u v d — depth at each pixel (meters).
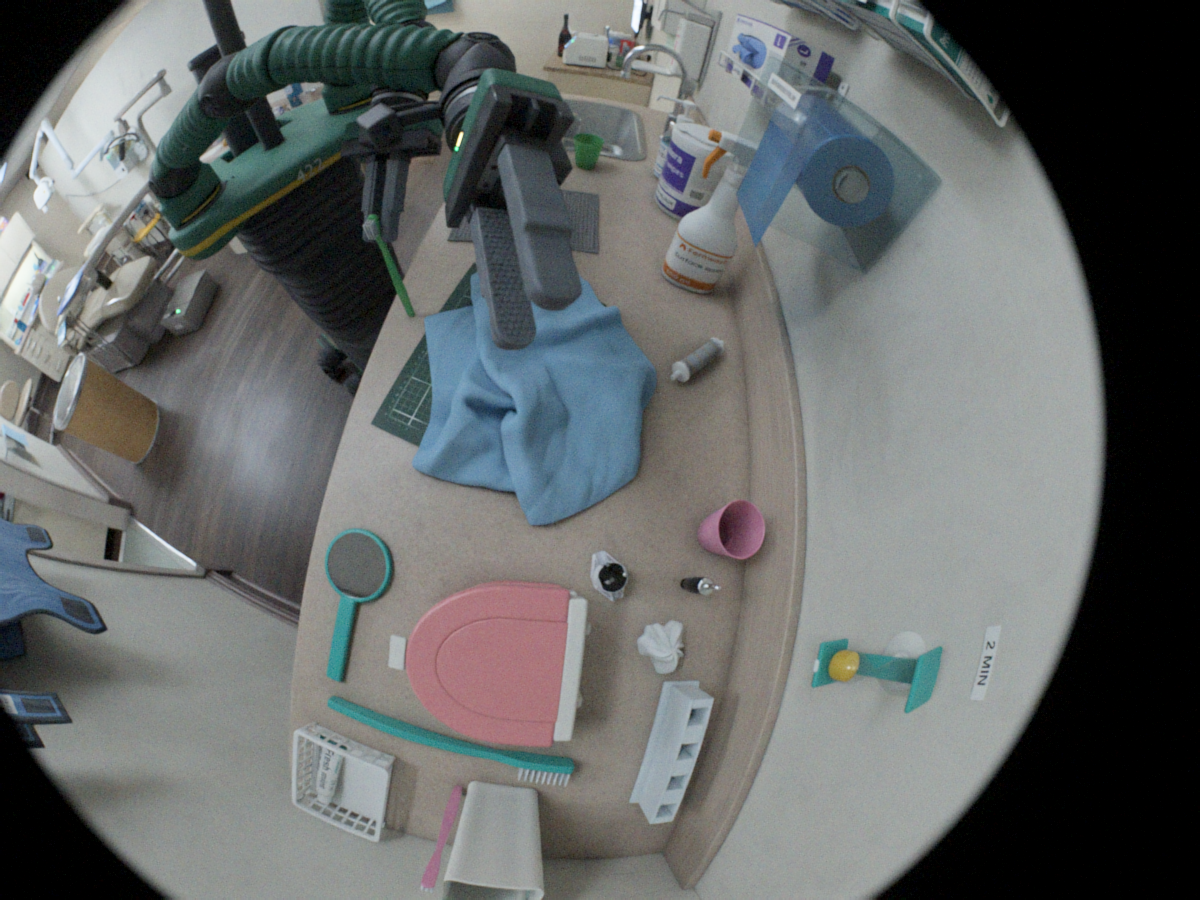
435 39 0.165
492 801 0.257
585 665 0.351
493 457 0.410
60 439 1.373
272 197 0.445
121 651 0.296
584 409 0.450
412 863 0.198
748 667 0.302
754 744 0.227
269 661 0.648
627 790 0.286
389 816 0.266
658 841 0.244
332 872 0.135
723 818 0.191
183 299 1.487
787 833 0.110
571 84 1.340
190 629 0.574
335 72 0.182
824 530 0.273
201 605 0.750
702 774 0.277
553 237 0.150
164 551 1.168
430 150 0.305
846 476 0.256
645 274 0.532
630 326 0.496
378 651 0.355
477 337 0.454
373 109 0.169
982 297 0.084
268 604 0.996
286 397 1.436
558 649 0.277
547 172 0.154
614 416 0.433
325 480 1.312
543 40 1.877
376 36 0.156
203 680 0.412
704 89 0.598
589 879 0.195
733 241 0.409
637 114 0.773
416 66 0.187
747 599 0.355
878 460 0.214
